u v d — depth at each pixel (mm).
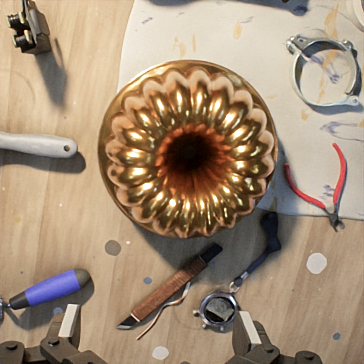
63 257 745
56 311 763
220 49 695
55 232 735
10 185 716
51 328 243
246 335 244
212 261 763
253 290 778
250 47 697
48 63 683
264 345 230
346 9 694
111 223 739
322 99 720
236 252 762
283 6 688
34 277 748
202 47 693
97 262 750
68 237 739
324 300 792
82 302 763
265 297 783
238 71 703
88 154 714
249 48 697
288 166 729
